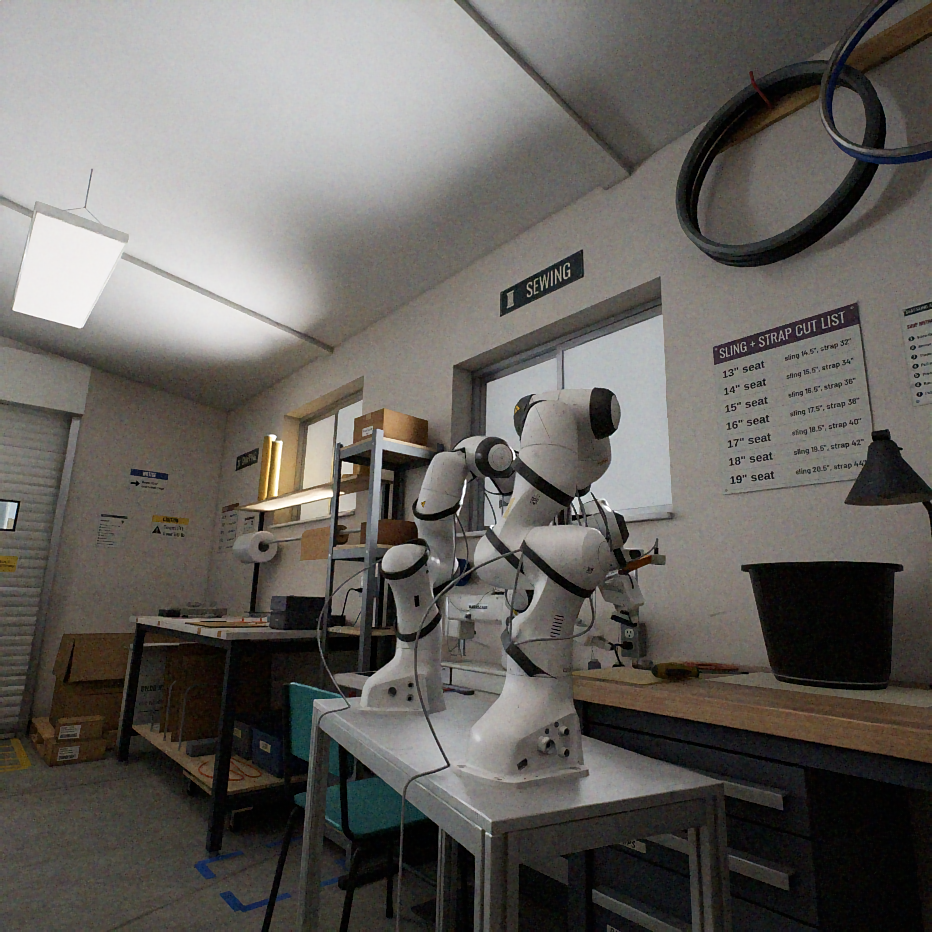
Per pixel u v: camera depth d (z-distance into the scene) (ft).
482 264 9.891
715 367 6.403
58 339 15.047
